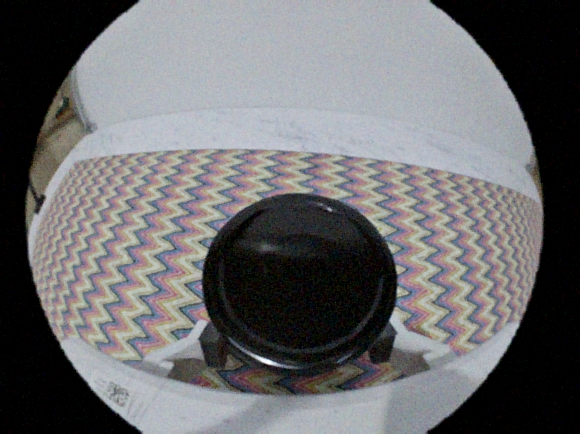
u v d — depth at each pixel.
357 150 0.322
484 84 0.252
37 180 0.820
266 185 0.272
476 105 0.307
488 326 0.141
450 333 0.149
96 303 0.168
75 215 0.248
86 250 0.209
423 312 0.168
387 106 0.382
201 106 0.428
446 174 0.292
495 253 0.197
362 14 0.239
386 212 0.243
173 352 0.065
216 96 0.407
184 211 0.248
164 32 0.274
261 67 0.351
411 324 0.162
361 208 0.248
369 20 0.246
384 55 0.296
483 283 0.175
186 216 0.243
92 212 0.251
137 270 0.198
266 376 0.142
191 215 0.244
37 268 0.171
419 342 0.064
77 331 0.139
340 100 0.391
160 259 0.207
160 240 0.222
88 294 0.172
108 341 0.144
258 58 0.336
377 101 0.378
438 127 0.389
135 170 0.305
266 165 0.297
